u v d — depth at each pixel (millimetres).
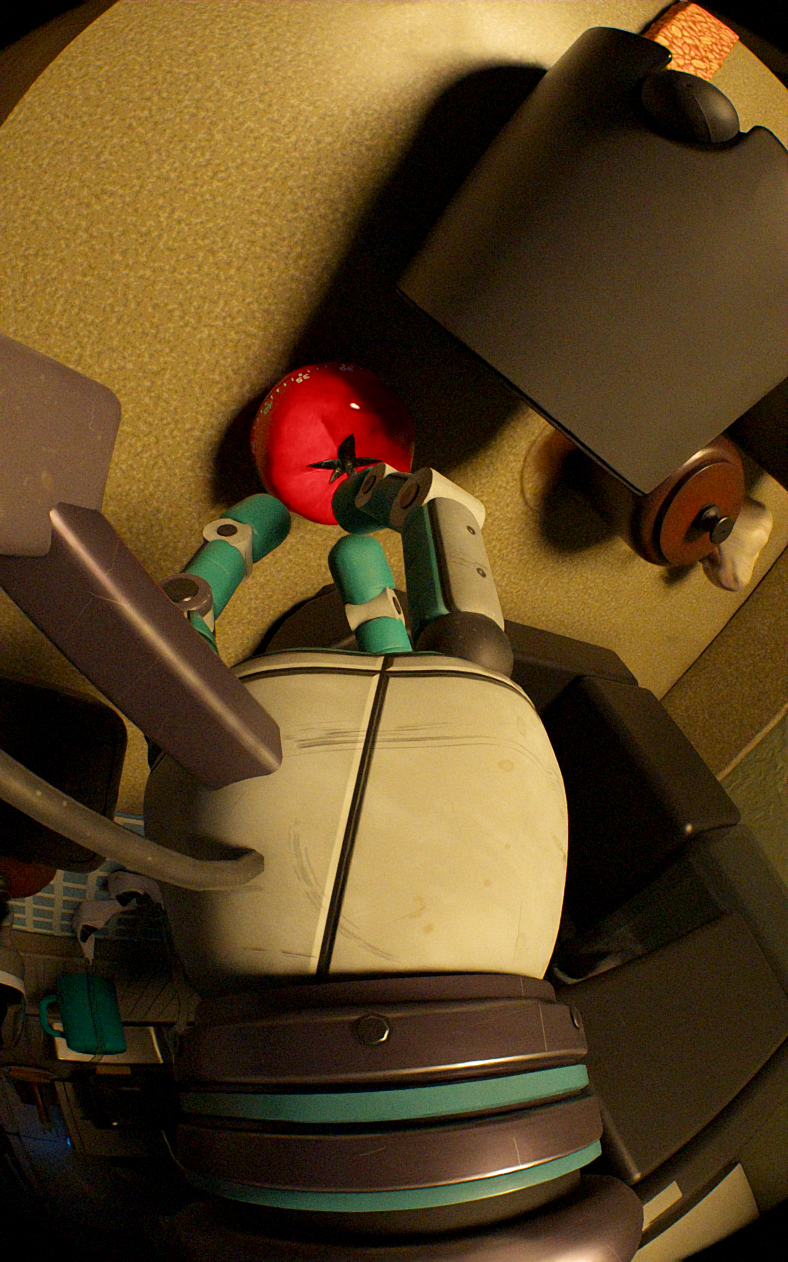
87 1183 1029
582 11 124
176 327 202
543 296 137
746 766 462
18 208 140
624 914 368
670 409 150
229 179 168
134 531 254
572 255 129
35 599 50
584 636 421
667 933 478
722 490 264
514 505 319
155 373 211
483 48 145
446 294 153
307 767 71
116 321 190
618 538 365
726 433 335
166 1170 1301
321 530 289
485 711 80
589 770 342
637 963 180
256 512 162
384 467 146
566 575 371
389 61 145
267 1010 57
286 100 149
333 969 61
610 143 109
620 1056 140
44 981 546
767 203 98
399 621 172
